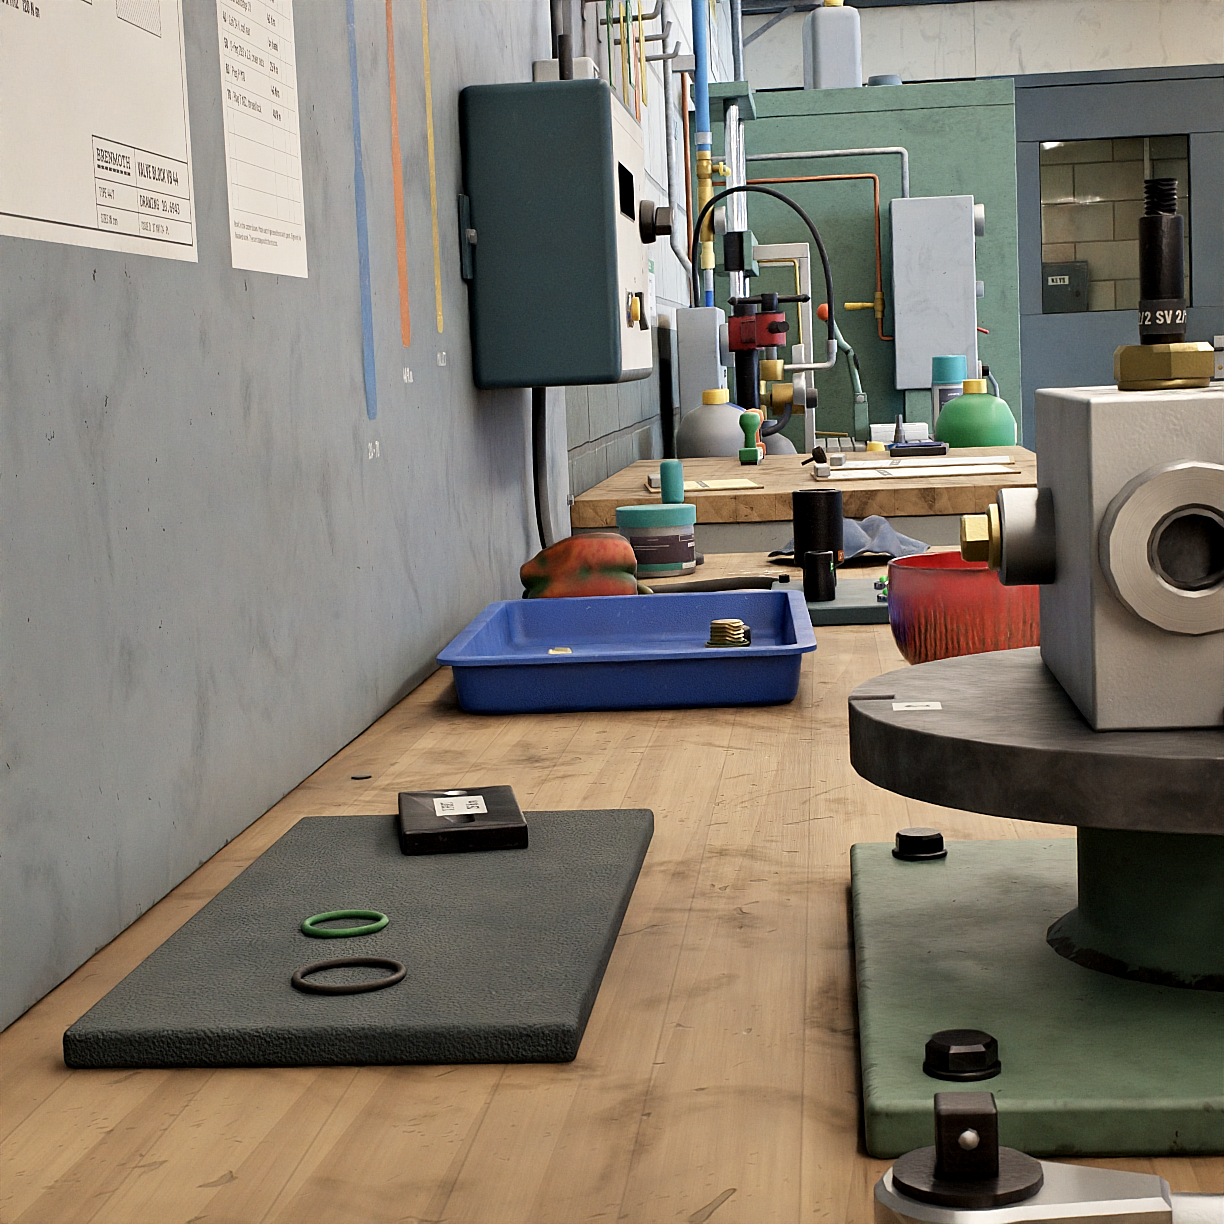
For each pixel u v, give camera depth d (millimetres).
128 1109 623
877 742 654
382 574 1313
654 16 2722
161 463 882
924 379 5312
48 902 740
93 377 803
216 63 983
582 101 1640
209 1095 632
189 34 942
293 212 1117
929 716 654
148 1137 599
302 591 1112
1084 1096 554
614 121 1669
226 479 978
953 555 1310
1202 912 646
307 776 1111
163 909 856
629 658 1270
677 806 1010
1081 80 8576
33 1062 670
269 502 1052
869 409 5525
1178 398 603
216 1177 567
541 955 719
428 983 692
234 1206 546
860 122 5450
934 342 5300
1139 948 660
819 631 1617
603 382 1665
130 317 849
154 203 883
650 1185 548
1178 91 8548
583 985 684
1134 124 8576
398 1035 649
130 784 831
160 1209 547
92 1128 608
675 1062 643
